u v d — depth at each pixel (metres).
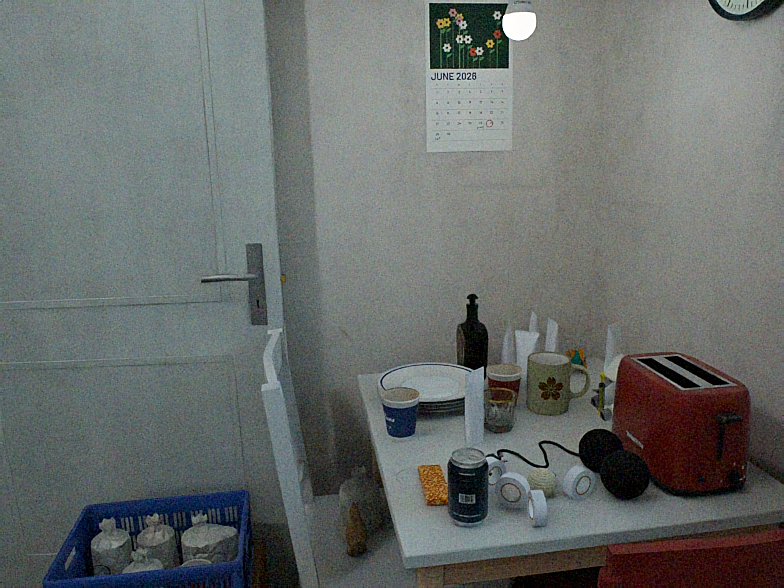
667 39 1.384
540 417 1.392
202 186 1.488
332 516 1.530
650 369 1.145
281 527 1.701
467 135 1.673
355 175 1.660
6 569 1.689
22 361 1.561
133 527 1.679
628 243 1.611
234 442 1.635
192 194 1.491
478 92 1.652
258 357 1.590
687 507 1.025
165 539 1.441
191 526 1.552
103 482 1.646
